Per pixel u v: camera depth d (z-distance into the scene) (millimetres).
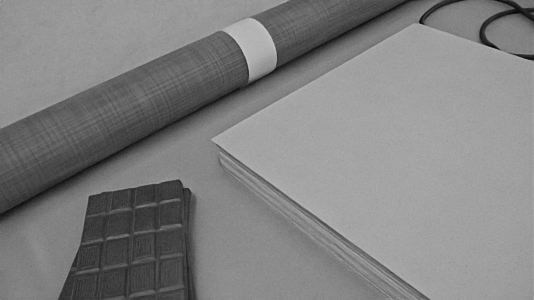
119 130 427
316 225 345
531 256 289
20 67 456
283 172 368
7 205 388
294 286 329
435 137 385
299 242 359
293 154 384
